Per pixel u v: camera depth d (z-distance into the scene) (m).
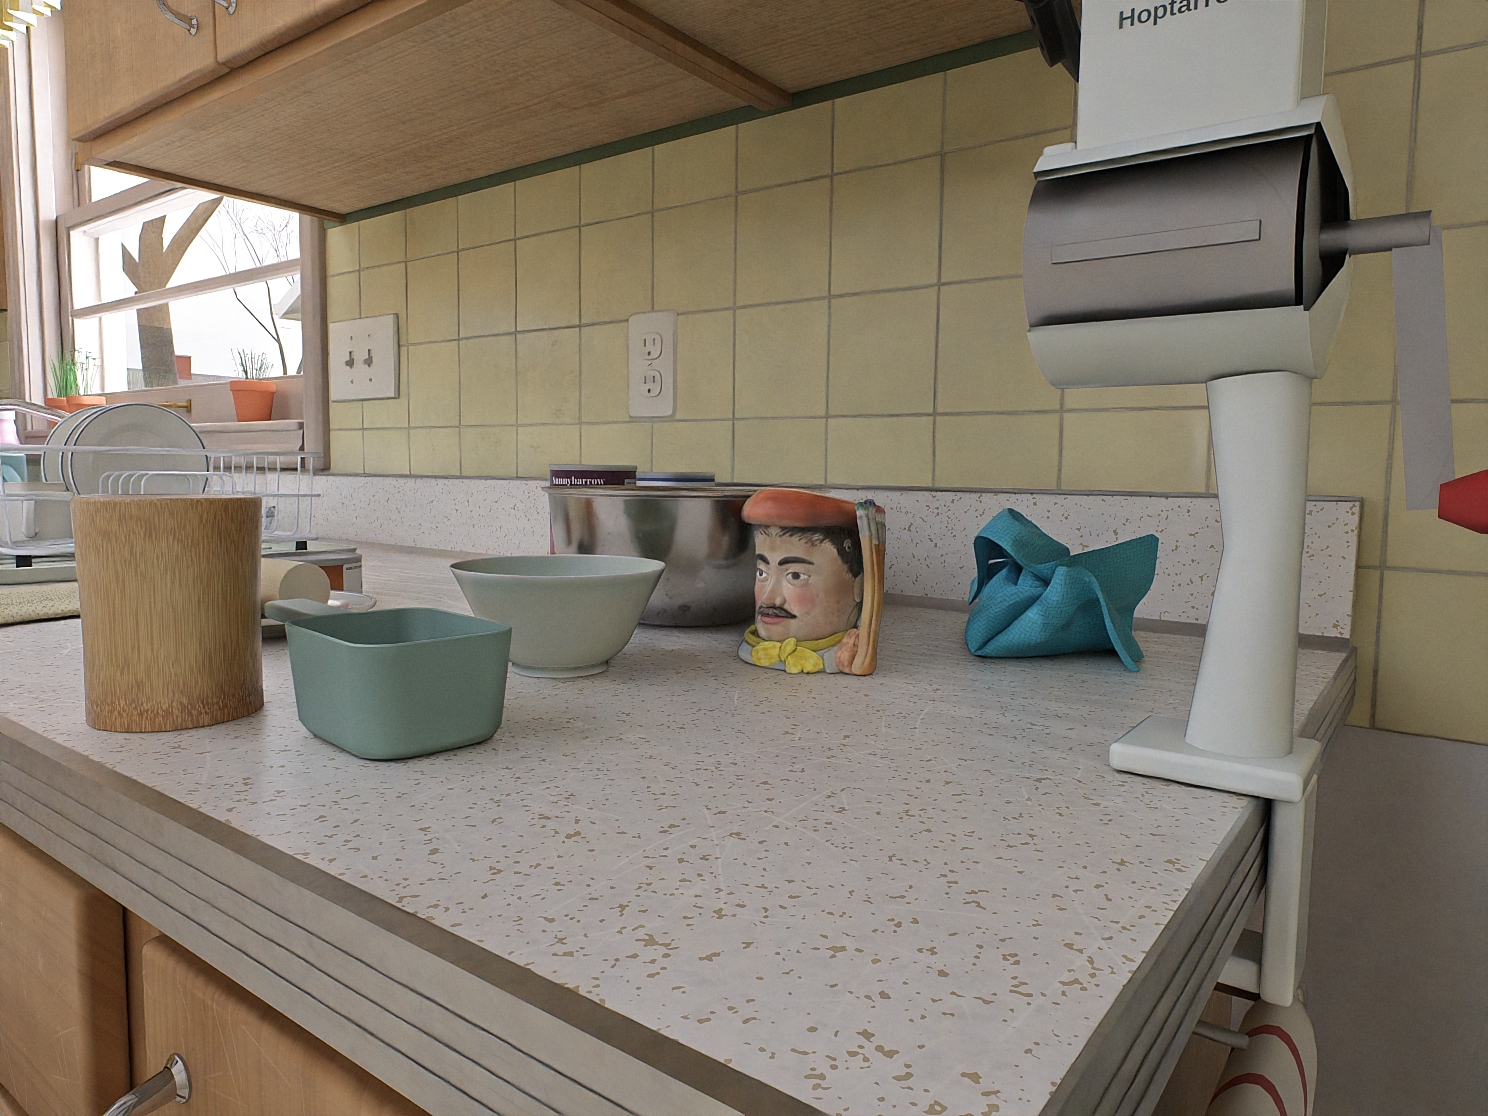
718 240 0.957
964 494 0.796
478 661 0.388
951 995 0.212
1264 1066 0.462
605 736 0.413
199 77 0.886
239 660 0.432
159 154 1.090
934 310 0.823
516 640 0.510
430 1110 0.230
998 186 0.783
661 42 0.766
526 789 0.344
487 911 0.249
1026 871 0.279
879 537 0.552
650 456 1.030
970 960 0.228
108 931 0.417
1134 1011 0.213
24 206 2.095
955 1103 0.176
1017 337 0.781
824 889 0.265
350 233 1.341
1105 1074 0.197
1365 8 0.629
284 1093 0.306
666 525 0.639
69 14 1.038
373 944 0.241
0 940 0.472
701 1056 0.188
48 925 0.429
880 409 0.860
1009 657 0.602
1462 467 0.613
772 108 0.903
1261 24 0.325
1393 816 0.648
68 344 2.139
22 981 0.455
